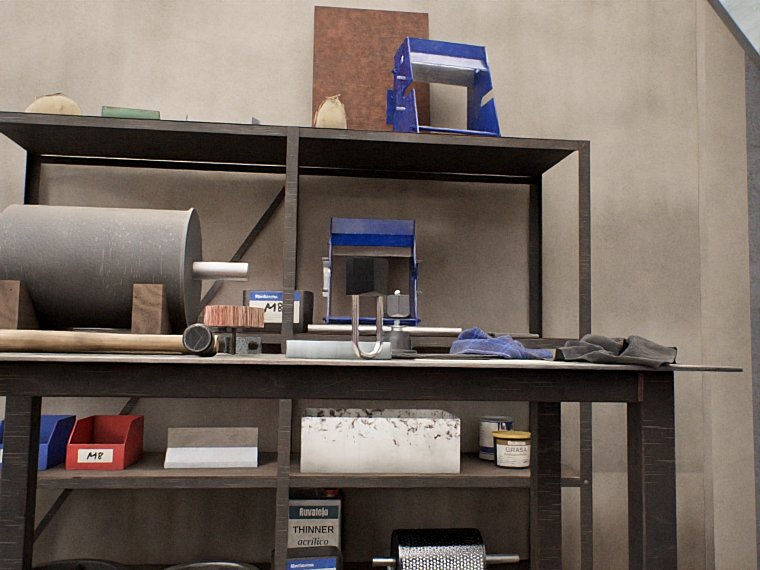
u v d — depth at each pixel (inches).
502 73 101.09
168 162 94.11
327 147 86.66
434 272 97.81
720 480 97.73
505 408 97.37
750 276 100.53
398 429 78.87
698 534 98.84
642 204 101.76
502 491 96.43
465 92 100.29
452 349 40.14
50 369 29.64
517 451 82.79
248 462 80.74
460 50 90.62
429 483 77.18
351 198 97.39
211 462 80.05
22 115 75.70
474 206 99.14
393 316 44.99
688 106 103.68
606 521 97.62
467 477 77.72
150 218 38.03
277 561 74.76
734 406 98.77
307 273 95.96
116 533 90.81
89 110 94.60
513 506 96.43
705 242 100.91
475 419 96.81
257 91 97.18
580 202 81.37
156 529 91.36
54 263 36.25
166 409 92.65
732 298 99.99
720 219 100.73
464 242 98.58
